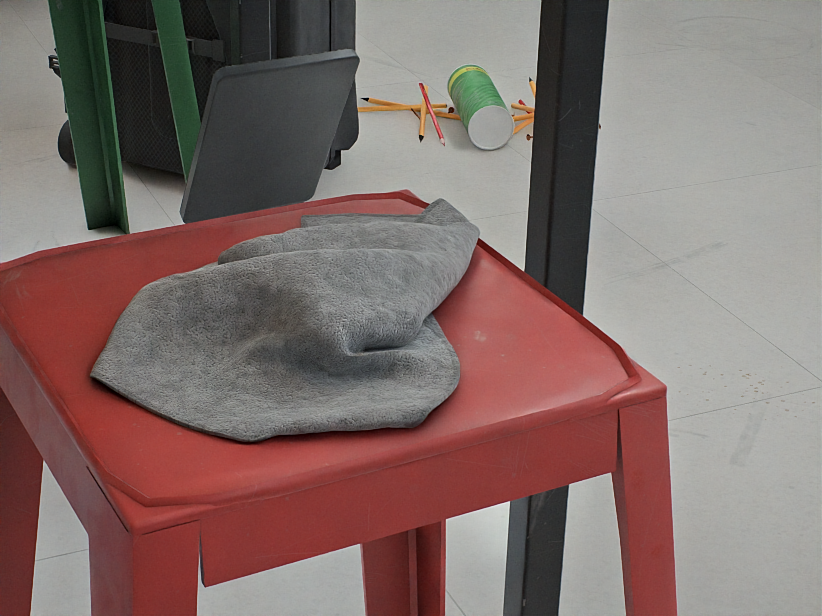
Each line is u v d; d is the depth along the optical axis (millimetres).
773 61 2647
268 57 1557
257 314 756
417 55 2631
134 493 666
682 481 1504
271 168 1407
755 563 1390
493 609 1324
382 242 820
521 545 1125
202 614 1309
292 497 683
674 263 1935
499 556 1391
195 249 877
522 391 746
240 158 1374
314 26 1982
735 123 2377
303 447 698
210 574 676
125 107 2085
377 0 2912
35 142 2242
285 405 725
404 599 1160
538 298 836
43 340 782
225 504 667
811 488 1498
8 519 954
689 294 1860
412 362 749
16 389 795
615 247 1972
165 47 1580
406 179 2153
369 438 707
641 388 759
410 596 1161
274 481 676
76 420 720
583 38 956
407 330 758
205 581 676
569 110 974
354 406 717
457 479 722
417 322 761
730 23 2835
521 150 2258
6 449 928
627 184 2155
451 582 1356
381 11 2850
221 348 756
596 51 964
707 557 1396
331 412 709
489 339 791
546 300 837
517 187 2137
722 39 2749
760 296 1860
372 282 762
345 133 2130
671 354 1728
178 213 2034
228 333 758
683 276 1903
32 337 786
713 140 2312
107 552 682
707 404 1634
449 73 2553
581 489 1488
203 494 665
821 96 2495
